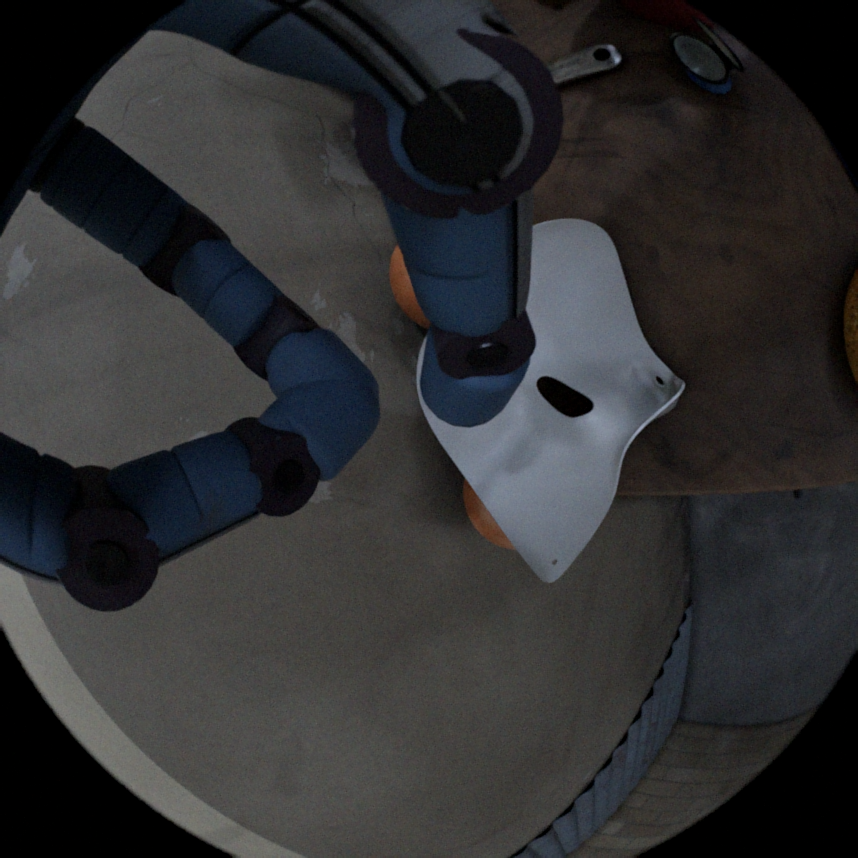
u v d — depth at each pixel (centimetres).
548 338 19.9
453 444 20.0
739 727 64.3
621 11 8.6
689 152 11.8
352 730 19.5
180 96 15.7
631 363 17.6
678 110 11.0
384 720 21.3
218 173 18.6
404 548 25.0
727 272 13.0
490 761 27.2
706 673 82.4
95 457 13.3
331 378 6.7
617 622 47.3
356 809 17.3
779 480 13.1
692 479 17.4
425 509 26.7
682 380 15.4
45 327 11.3
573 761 37.9
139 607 13.4
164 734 11.3
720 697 76.4
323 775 17.0
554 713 34.9
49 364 11.6
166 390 16.4
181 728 12.3
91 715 7.5
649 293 16.6
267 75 20.8
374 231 26.8
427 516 26.7
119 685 10.7
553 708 34.8
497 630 30.0
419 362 19.4
